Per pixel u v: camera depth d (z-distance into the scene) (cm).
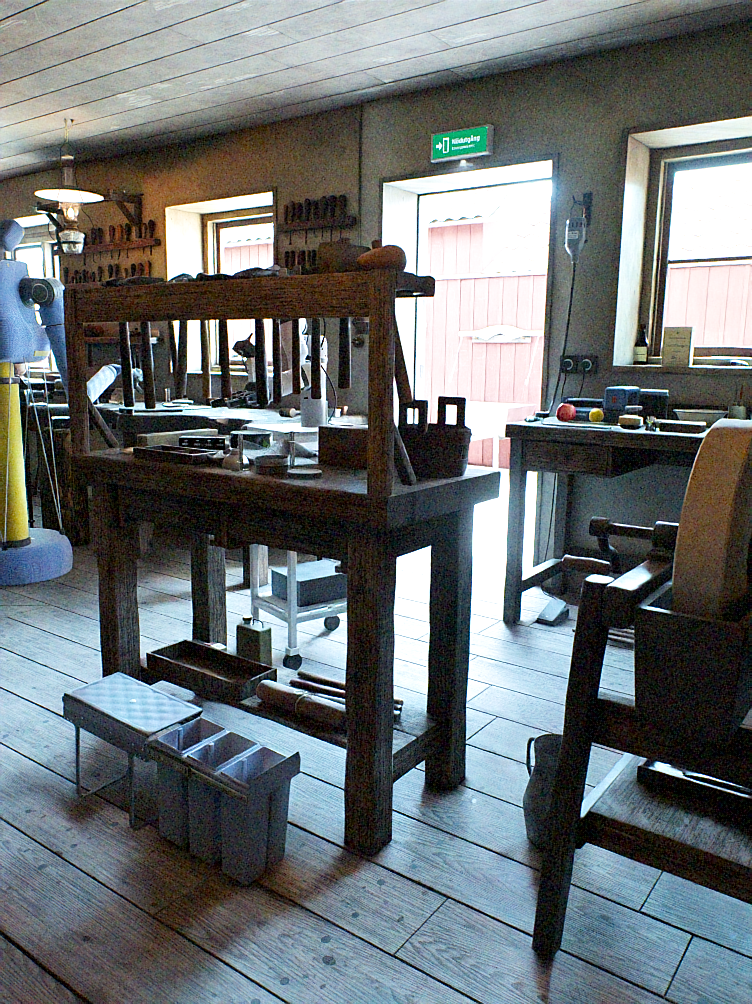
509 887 173.0
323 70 373.1
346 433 203.1
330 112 434.0
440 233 1057.2
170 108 434.4
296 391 186.7
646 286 378.9
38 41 343.0
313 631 330.8
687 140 351.1
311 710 202.2
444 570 201.3
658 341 386.0
